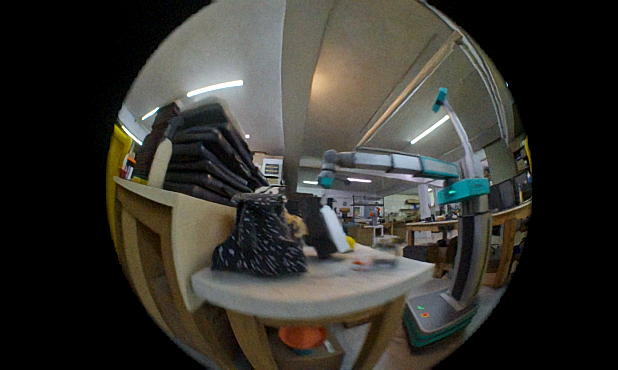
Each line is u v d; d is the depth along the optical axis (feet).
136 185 0.330
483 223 1.003
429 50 1.701
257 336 0.499
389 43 2.252
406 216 26.798
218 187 1.326
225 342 0.595
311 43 2.149
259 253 0.819
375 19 1.382
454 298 1.000
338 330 1.951
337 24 1.916
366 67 3.653
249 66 3.437
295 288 0.703
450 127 5.412
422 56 2.173
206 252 0.737
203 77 3.025
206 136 1.046
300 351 0.775
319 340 0.922
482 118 2.893
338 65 3.759
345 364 0.723
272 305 0.521
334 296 0.617
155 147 0.844
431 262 4.473
